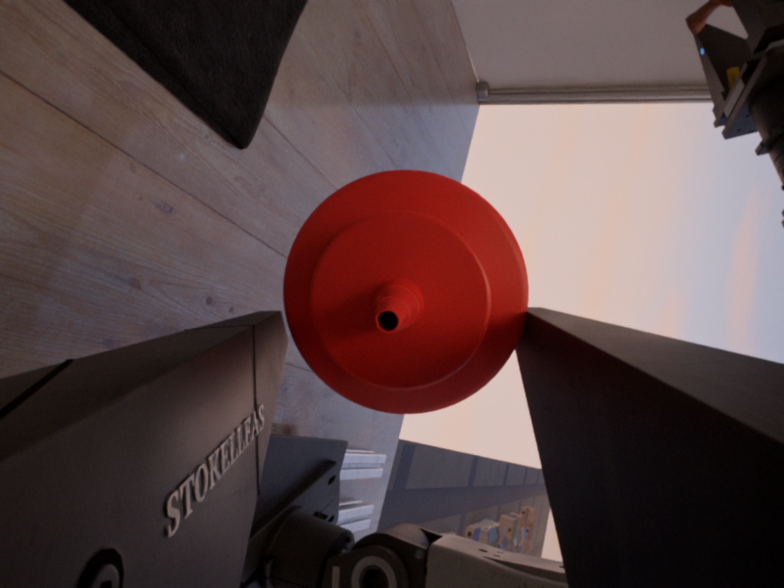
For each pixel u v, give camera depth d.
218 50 0.360
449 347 0.102
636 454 0.060
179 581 0.064
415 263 0.101
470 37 0.797
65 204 0.288
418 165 0.718
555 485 0.092
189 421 0.068
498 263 0.110
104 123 0.302
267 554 0.425
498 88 0.897
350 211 0.111
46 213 0.280
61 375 0.061
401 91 0.638
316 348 0.116
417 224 0.100
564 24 0.727
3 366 0.271
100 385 0.056
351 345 0.104
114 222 0.316
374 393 0.116
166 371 0.062
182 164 0.356
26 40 0.259
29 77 0.262
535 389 0.105
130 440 0.053
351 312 0.103
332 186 0.530
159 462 0.059
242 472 0.090
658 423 0.055
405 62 0.637
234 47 0.373
